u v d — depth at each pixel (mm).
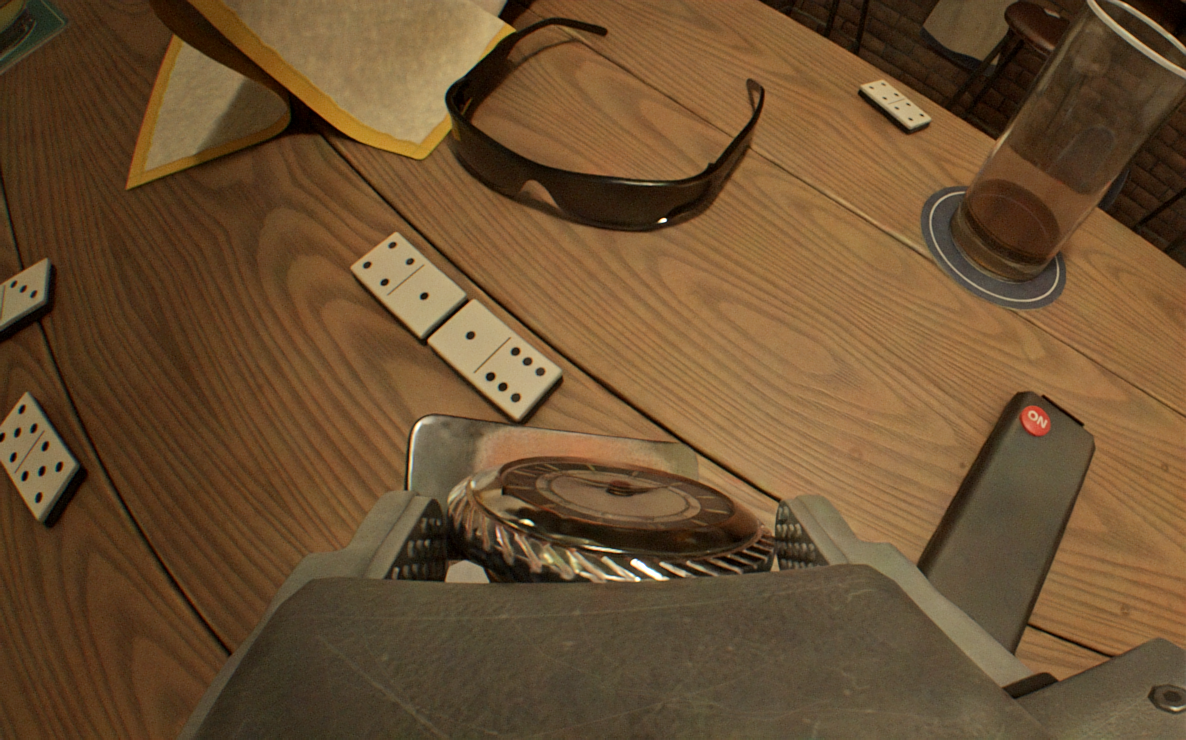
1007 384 265
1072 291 336
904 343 249
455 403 130
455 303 140
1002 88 2246
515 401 138
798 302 233
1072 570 219
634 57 266
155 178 69
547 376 149
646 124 243
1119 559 234
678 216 224
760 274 230
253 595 60
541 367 149
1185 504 275
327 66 121
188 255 76
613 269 192
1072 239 371
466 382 135
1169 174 2308
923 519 202
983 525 194
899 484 206
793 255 246
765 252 239
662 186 196
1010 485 211
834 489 192
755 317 217
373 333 121
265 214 105
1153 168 2311
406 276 132
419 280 135
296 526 78
